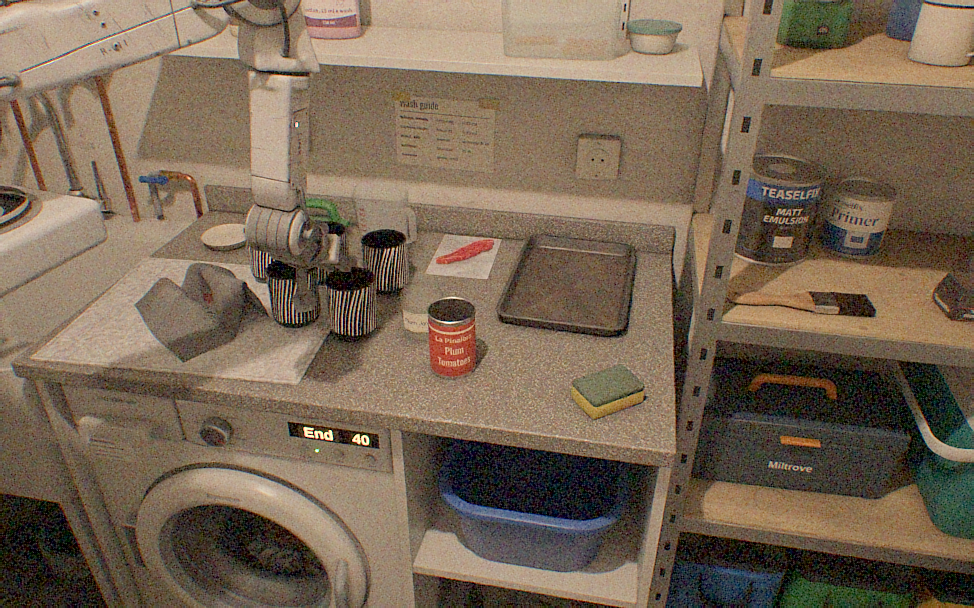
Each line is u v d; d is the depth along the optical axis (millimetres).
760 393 1397
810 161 1285
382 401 1093
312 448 1203
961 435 1247
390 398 1099
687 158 1428
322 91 1500
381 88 1473
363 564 1355
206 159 1633
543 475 1478
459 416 1065
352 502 1261
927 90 911
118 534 1437
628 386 1080
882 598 1425
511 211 1557
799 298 1147
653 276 1436
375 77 1464
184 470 1314
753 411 1351
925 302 1170
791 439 1321
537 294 1367
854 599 1439
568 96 1411
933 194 1375
